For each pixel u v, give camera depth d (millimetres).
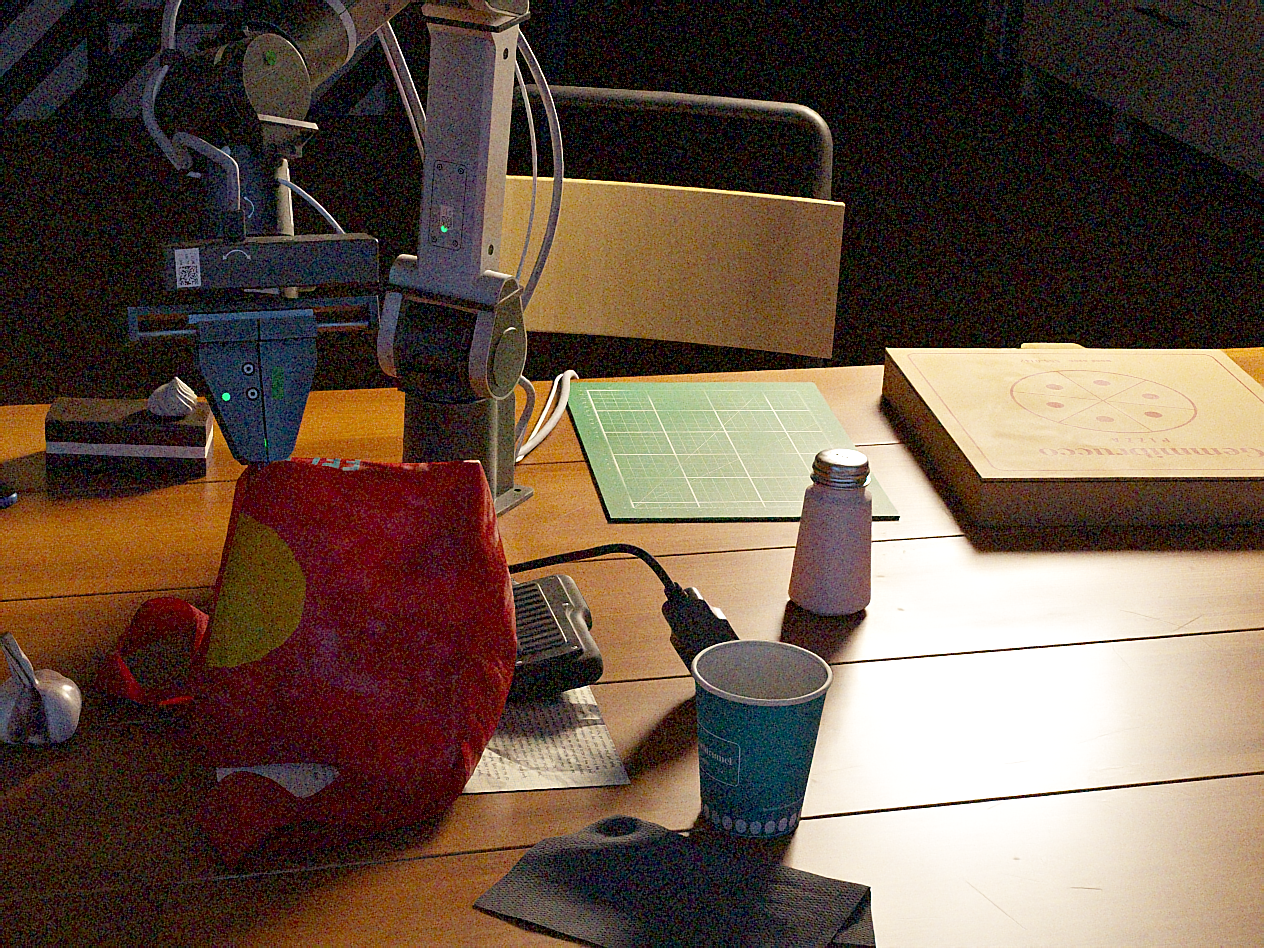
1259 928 1336
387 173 5632
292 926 1287
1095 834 1422
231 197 1397
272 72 1454
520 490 1860
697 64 6920
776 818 1392
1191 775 1497
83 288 4714
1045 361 2099
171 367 4321
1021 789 1468
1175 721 1564
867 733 1525
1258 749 1534
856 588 1675
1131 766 1503
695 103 2660
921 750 1508
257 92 1442
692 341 2716
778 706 1356
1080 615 1709
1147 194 5818
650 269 2702
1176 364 2110
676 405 2057
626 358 4498
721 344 2710
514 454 1854
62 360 4325
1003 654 1643
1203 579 1779
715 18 7561
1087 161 6091
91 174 5487
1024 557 1800
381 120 6104
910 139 6211
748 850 1384
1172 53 5903
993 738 1528
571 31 5685
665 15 7562
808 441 1993
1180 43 5864
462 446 1787
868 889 1340
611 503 1847
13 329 4467
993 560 1791
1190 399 2026
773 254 2673
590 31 5698
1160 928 1330
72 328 4490
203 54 1465
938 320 4812
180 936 1272
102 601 1646
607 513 1836
